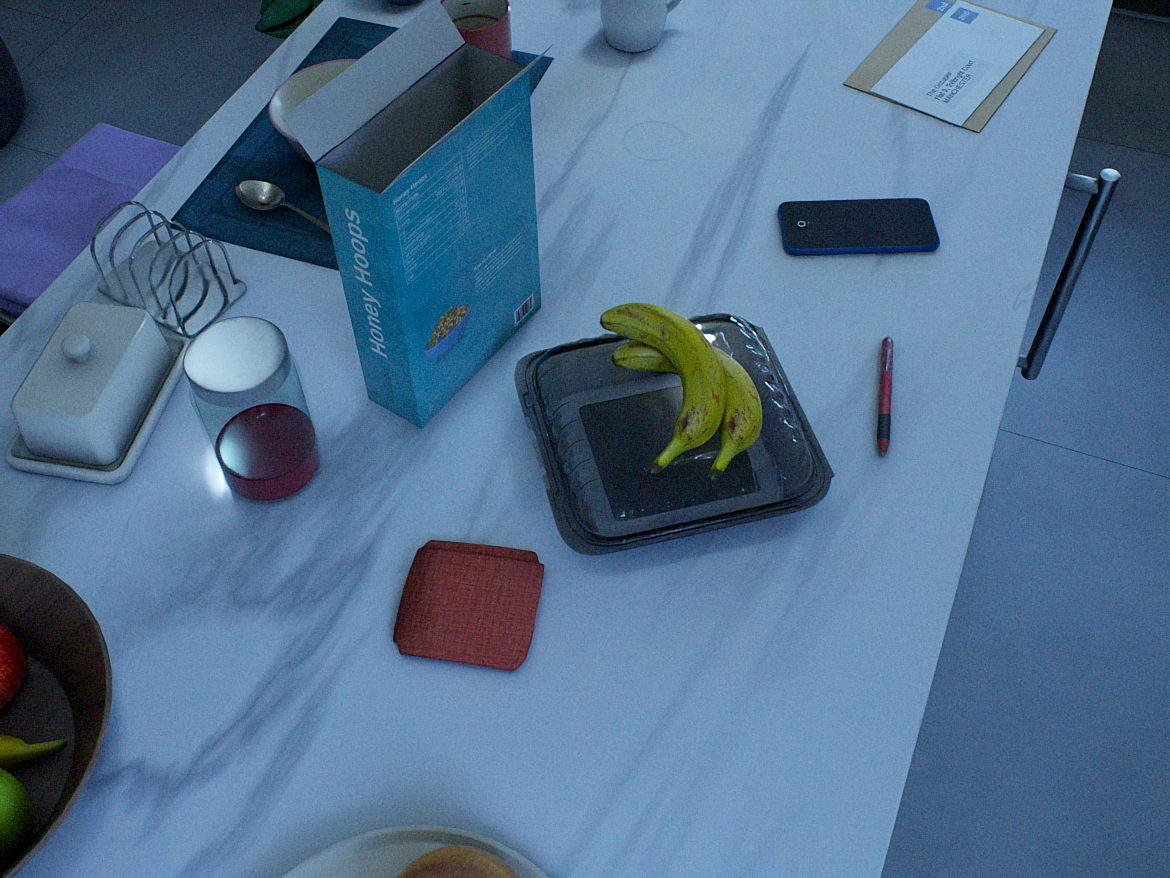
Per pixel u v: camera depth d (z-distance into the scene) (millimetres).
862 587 973
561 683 929
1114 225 2544
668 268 1209
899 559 989
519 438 1080
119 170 1527
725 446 965
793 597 970
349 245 952
